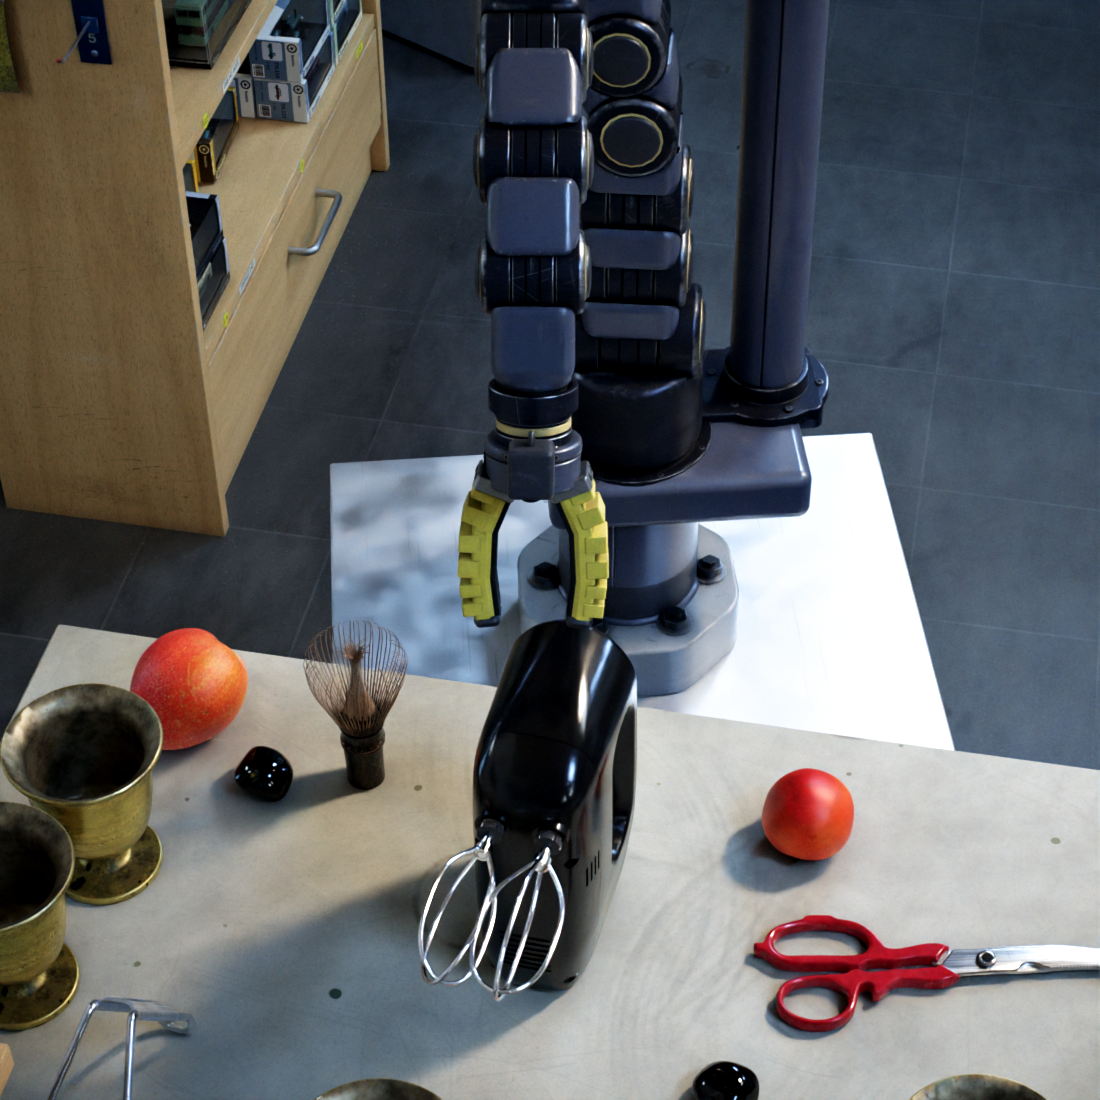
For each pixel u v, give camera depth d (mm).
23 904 1410
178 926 1447
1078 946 1424
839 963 1408
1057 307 3187
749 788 1521
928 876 1466
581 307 1205
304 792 1525
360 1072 1368
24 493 2903
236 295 2813
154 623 2777
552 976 1387
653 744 1550
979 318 3171
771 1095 1352
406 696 1584
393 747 1552
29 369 2762
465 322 3179
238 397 2870
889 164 3436
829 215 3345
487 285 1195
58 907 1352
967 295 3208
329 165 3135
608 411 1607
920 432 3003
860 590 1823
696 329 1583
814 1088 1355
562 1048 1379
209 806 1517
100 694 1444
